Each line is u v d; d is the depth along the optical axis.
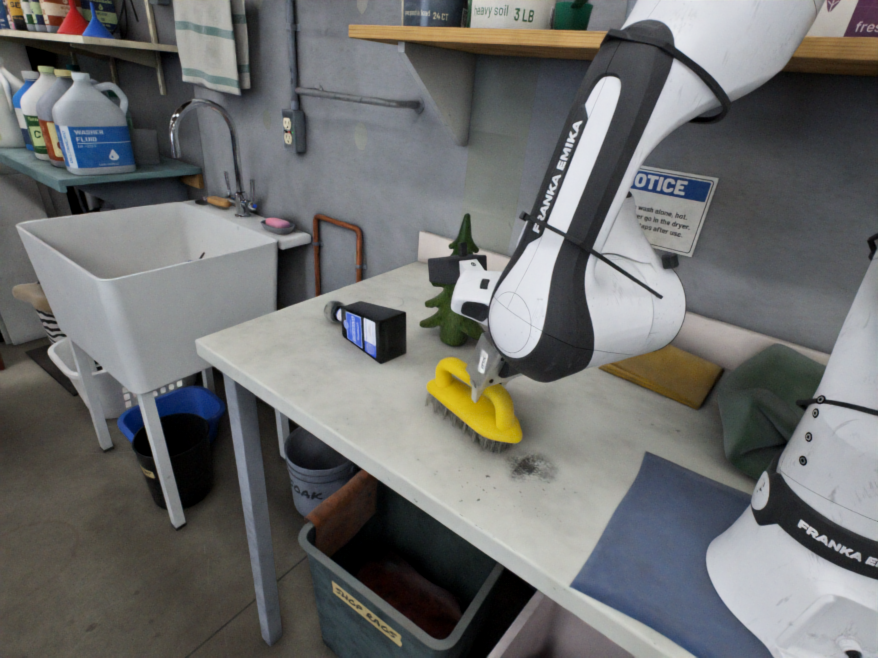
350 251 1.425
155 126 1.883
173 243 1.733
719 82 0.300
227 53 1.334
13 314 2.299
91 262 1.544
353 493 1.184
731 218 0.811
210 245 1.671
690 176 0.825
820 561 0.396
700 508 0.570
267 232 1.485
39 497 1.572
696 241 0.853
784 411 0.611
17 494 1.575
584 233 0.326
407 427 0.659
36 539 1.439
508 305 0.369
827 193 0.725
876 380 0.376
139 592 1.324
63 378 2.118
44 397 2.013
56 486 1.616
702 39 0.287
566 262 0.335
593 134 0.317
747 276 0.824
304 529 1.081
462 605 1.226
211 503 1.606
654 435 0.688
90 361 2.029
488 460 0.614
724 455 0.662
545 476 0.598
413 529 1.334
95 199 2.427
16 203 2.212
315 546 1.117
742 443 0.620
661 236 0.884
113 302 1.117
